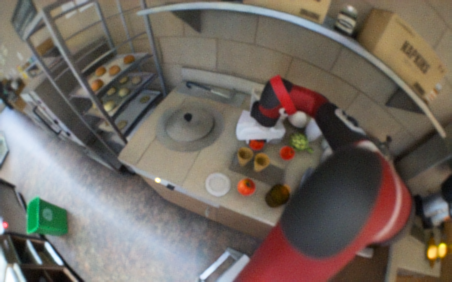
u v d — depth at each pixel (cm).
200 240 135.9
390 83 31.5
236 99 81.4
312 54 46.7
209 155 66.5
